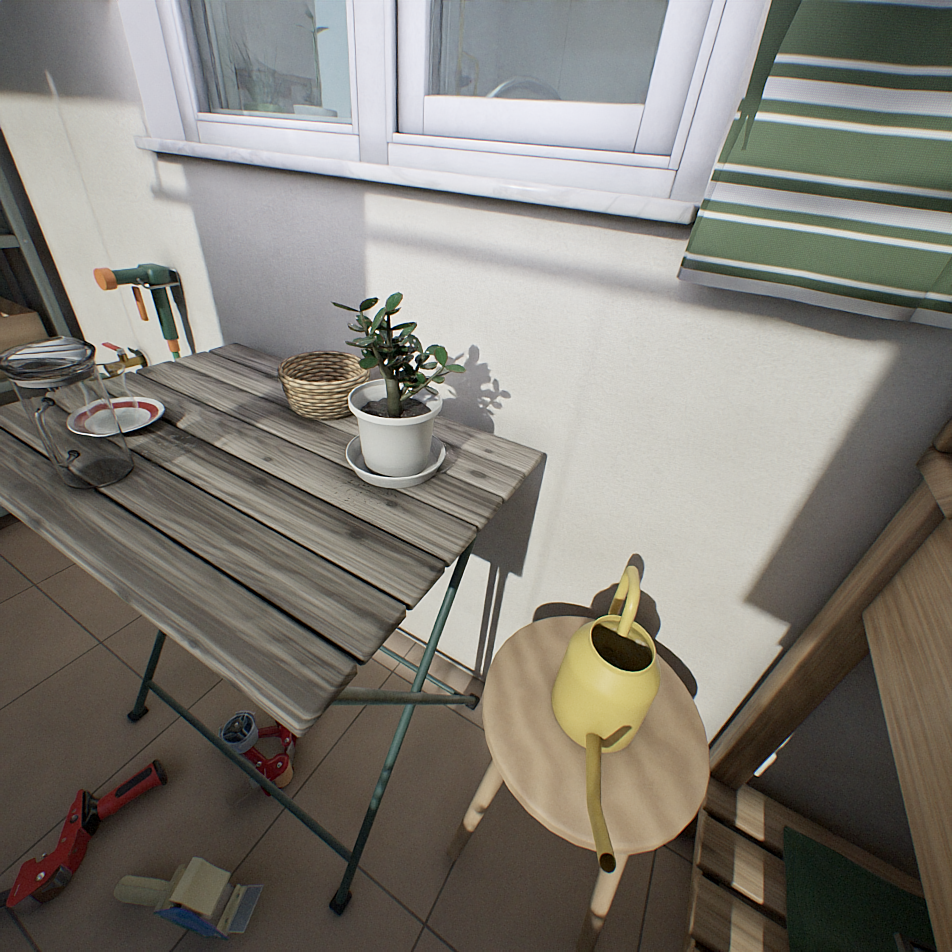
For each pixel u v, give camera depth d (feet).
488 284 2.132
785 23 1.188
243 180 2.590
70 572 4.238
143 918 2.424
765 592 2.135
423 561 1.595
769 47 1.220
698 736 2.045
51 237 3.955
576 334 2.031
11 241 3.845
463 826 2.507
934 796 1.114
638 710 1.775
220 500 1.803
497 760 1.901
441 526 1.756
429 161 2.225
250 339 3.211
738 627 2.292
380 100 2.210
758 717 2.222
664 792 1.844
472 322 2.265
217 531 1.625
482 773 3.151
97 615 3.893
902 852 2.410
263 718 3.320
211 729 3.227
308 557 1.561
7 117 3.471
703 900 2.122
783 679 2.080
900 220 1.243
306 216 2.482
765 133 1.298
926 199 1.200
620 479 2.248
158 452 1.991
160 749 3.093
